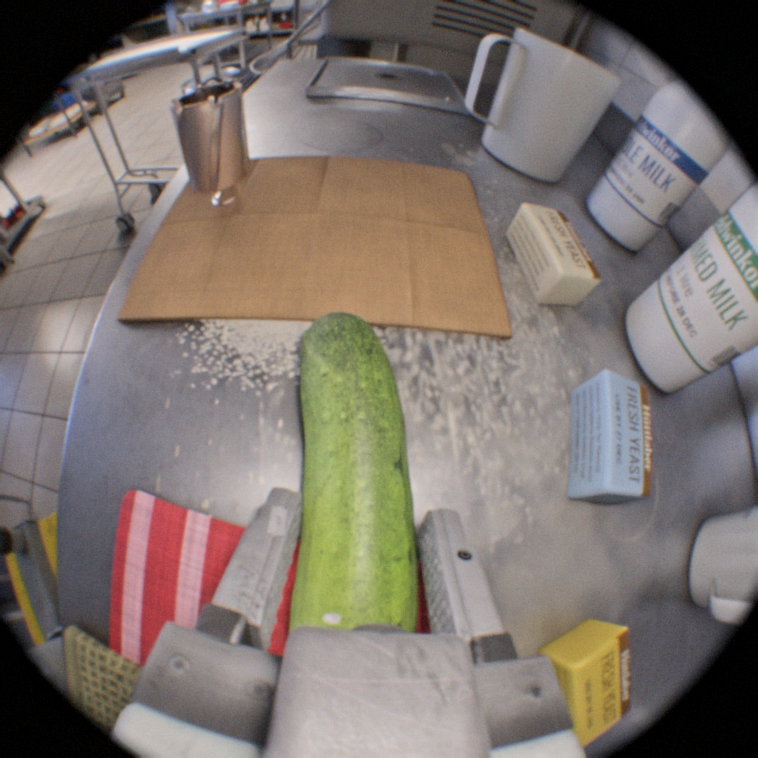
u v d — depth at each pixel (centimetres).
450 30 38.9
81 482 12.8
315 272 18.4
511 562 14.3
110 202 138.4
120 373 15.3
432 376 17.3
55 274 116.4
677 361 16.2
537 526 15.1
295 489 14.6
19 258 118.1
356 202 21.0
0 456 79.9
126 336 16.1
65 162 160.7
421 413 16.6
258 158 22.5
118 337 16.0
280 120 26.4
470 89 20.9
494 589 13.7
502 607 13.4
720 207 21.9
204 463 14.4
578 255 17.8
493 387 17.5
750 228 7.9
